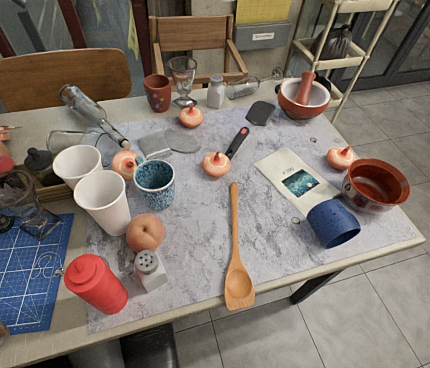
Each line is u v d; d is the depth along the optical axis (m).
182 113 0.777
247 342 1.107
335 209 0.546
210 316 1.160
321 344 1.116
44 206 0.612
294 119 0.846
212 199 0.645
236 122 0.823
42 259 0.535
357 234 0.562
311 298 1.227
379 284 1.282
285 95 0.871
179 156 0.725
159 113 0.834
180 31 1.130
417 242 0.605
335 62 1.428
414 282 1.297
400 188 0.614
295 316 1.177
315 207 0.564
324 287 1.261
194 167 0.703
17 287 0.501
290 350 1.098
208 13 1.289
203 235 0.586
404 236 0.609
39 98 0.982
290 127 0.821
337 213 0.540
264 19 1.356
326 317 1.181
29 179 0.482
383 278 1.301
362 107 2.148
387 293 1.258
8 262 0.528
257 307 1.192
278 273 0.542
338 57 1.462
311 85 0.831
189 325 1.135
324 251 0.577
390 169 0.638
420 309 1.222
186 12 1.365
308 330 1.146
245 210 0.630
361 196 0.595
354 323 1.172
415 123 2.056
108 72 0.992
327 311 1.196
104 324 0.471
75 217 0.599
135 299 0.499
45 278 0.513
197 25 1.126
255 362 1.066
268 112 0.824
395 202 0.579
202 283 0.523
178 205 0.629
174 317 0.488
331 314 1.190
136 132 0.773
